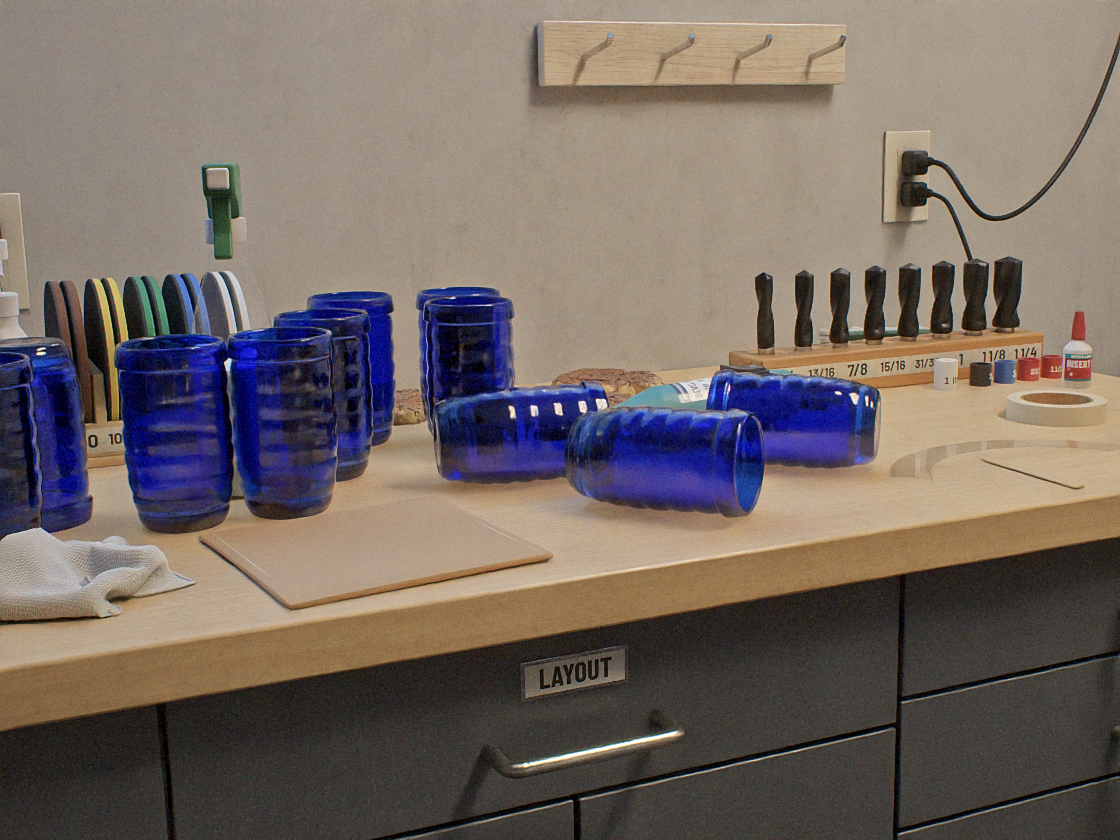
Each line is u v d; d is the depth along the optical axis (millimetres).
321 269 1560
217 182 1107
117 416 1297
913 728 1129
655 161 1703
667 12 1676
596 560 990
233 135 1497
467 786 975
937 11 1831
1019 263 1684
